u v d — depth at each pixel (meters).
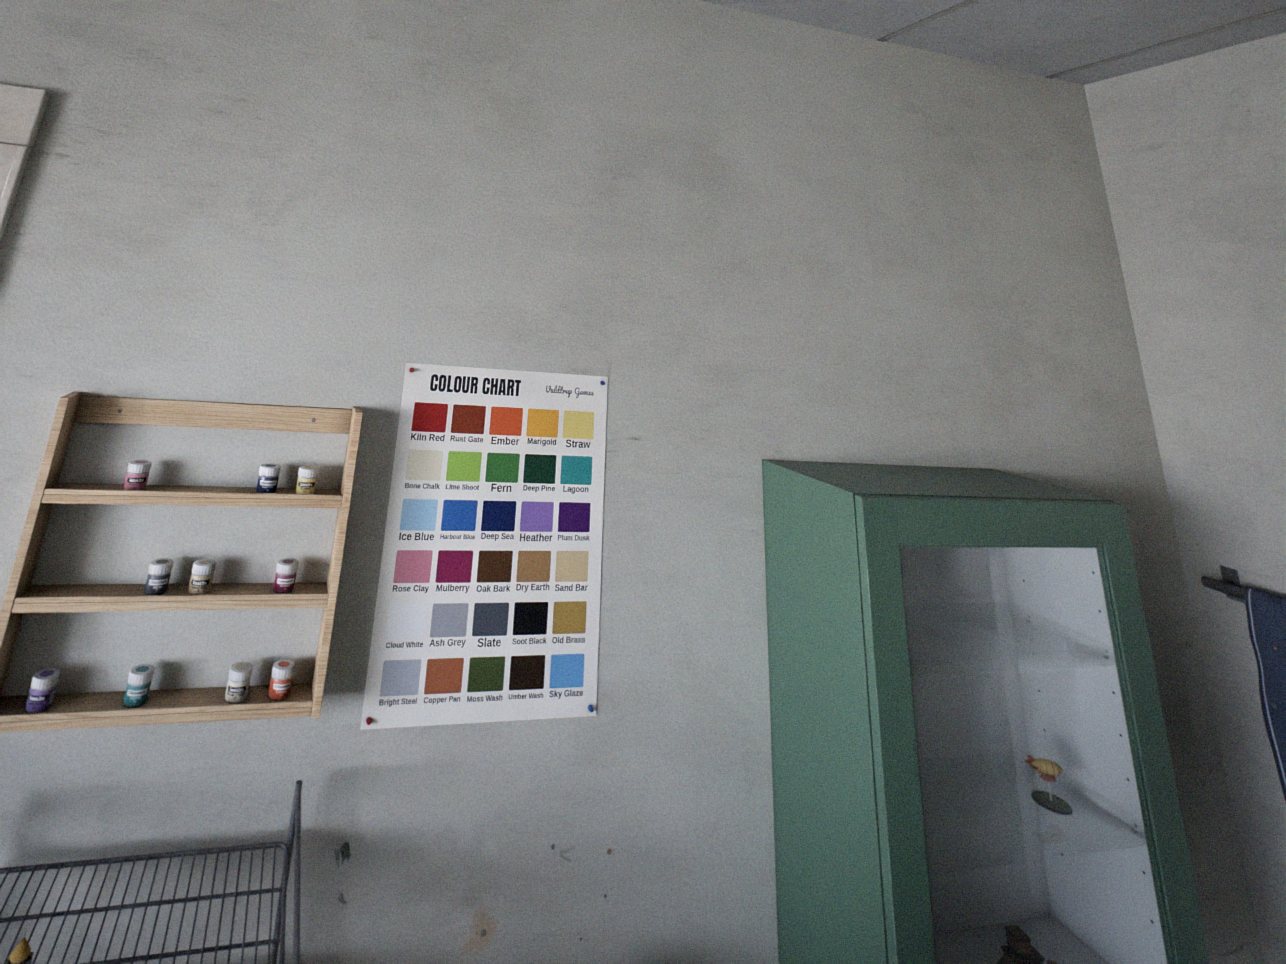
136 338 1.184
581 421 1.350
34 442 1.103
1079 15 1.641
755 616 1.335
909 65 1.878
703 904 1.171
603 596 1.270
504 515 1.262
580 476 1.319
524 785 1.150
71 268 1.188
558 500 1.295
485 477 1.272
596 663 1.232
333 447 1.219
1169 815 1.158
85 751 1.012
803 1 1.695
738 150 1.642
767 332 1.521
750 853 1.213
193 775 1.037
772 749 1.267
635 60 1.636
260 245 1.283
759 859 1.214
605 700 1.220
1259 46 1.673
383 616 1.163
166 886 0.994
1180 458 1.684
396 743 1.118
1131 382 1.767
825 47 1.813
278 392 1.220
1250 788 1.475
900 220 1.714
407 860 1.078
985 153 1.861
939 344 1.638
